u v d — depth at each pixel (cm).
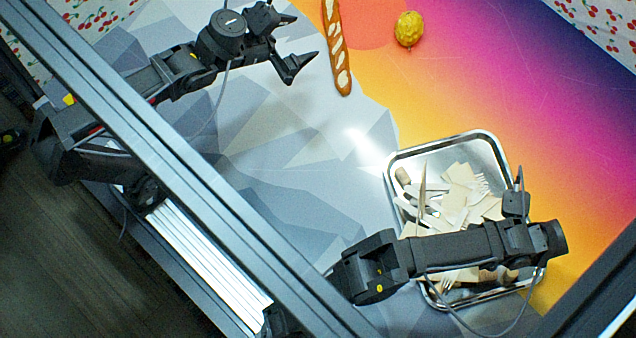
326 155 179.9
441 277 166.8
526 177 177.2
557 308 67.6
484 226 135.6
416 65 186.8
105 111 74.5
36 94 181.4
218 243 72.8
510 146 179.7
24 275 251.9
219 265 169.0
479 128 181.3
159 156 72.9
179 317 246.4
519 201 151.4
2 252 254.5
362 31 190.1
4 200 260.2
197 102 184.9
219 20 140.8
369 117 182.7
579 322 68.0
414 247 128.7
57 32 77.4
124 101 74.9
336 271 135.2
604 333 66.8
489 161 178.5
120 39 190.8
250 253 69.7
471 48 188.0
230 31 140.1
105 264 252.5
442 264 130.0
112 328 245.8
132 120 75.1
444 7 191.8
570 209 174.5
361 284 130.5
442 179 177.4
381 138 181.0
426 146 178.3
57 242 255.2
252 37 148.1
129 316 246.9
